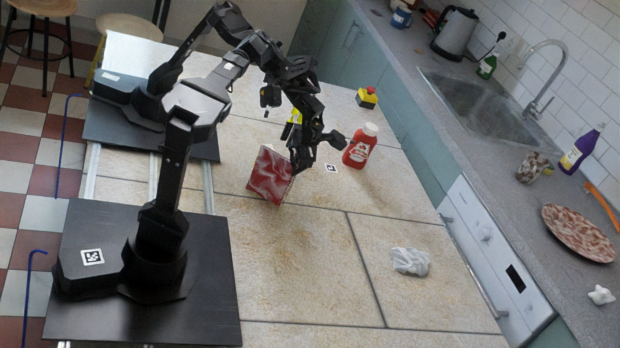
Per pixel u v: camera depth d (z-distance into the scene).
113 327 1.015
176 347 1.060
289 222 1.479
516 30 2.525
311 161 1.332
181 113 0.868
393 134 2.124
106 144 1.453
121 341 0.999
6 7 3.197
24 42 3.023
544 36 2.361
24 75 2.790
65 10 2.551
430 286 1.486
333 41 3.076
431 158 2.060
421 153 2.125
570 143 2.158
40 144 2.439
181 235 1.060
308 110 1.293
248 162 1.626
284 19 3.631
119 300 1.064
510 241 1.620
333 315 1.274
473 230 1.767
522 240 1.539
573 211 1.746
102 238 1.168
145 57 1.887
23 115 2.548
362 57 2.712
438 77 2.366
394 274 1.470
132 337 1.013
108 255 1.072
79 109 2.737
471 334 1.396
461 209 1.836
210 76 0.968
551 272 1.457
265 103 1.163
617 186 1.944
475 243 1.756
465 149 1.865
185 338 1.052
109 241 1.169
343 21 2.986
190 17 3.483
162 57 1.931
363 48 2.715
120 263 1.067
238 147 1.668
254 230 1.403
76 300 1.025
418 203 1.796
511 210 1.645
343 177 1.752
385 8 2.874
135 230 1.111
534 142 2.186
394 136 2.113
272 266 1.326
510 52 2.486
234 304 1.160
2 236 1.991
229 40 1.305
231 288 1.191
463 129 1.987
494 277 1.657
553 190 1.867
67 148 2.483
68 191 2.281
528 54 2.088
